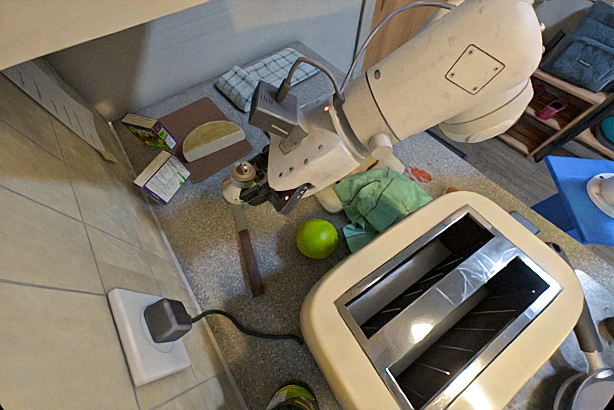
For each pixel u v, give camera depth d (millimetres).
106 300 209
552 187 1519
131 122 498
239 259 427
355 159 234
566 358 343
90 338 172
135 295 234
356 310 275
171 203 485
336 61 942
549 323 204
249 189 310
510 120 225
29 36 109
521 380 186
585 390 314
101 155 412
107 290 218
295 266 418
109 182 372
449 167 514
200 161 532
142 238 357
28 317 143
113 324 200
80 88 525
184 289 387
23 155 228
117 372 176
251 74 661
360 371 190
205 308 389
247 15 624
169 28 544
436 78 174
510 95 190
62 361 146
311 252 381
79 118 424
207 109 614
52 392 131
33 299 152
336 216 463
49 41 114
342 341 200
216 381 301
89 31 119
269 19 666
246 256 415
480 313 260
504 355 194
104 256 245
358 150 236
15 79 300
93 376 158
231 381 338
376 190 464
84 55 492
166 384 215
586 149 1578
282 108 222
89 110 512
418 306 211
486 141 1713
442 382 193
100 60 512
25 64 357
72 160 308
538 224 447
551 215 617
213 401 268
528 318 205
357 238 418
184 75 634
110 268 242
